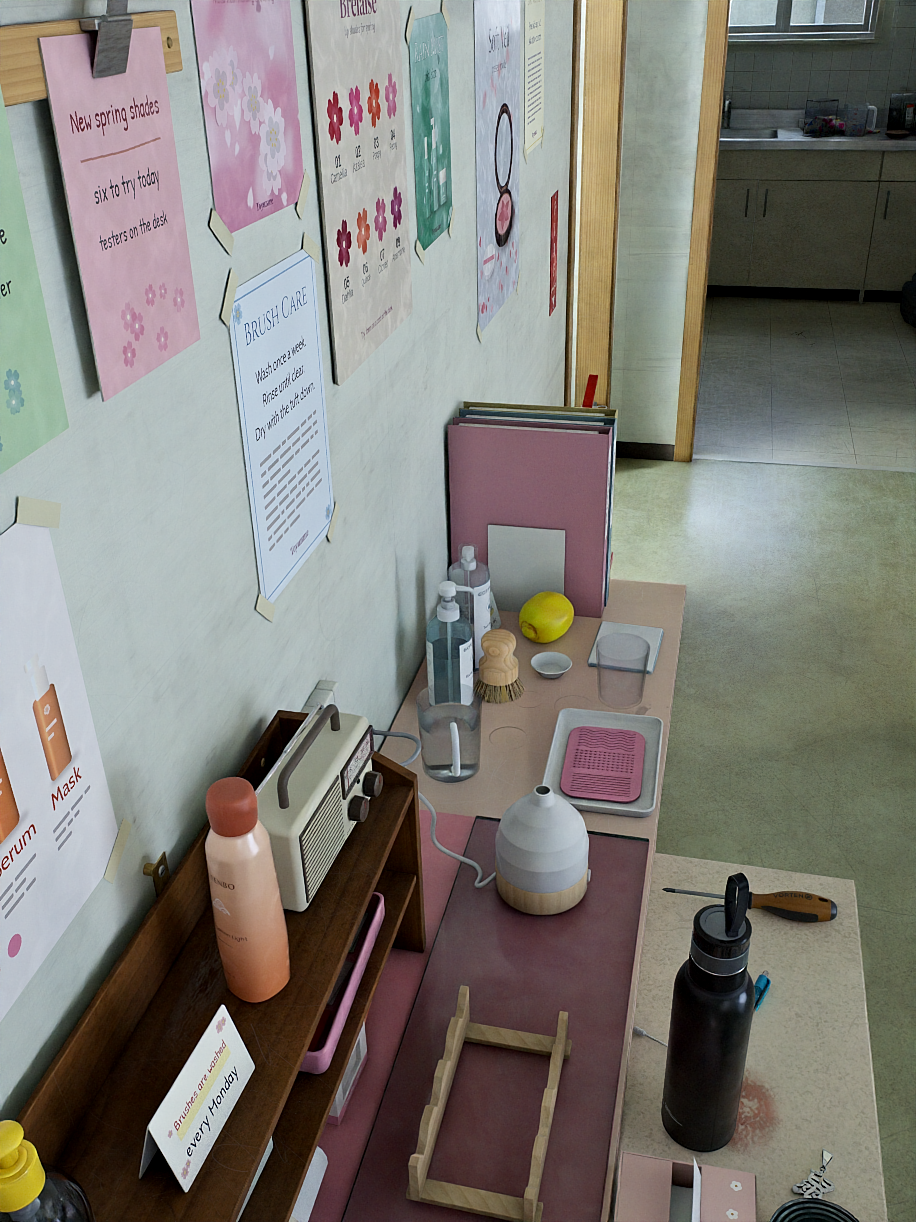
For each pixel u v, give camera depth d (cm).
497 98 184.0
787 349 545.2
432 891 127.0
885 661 304.3
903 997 206.7
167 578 87.0
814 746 272.6
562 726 153.0
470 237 175.2
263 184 97.2
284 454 107.7
